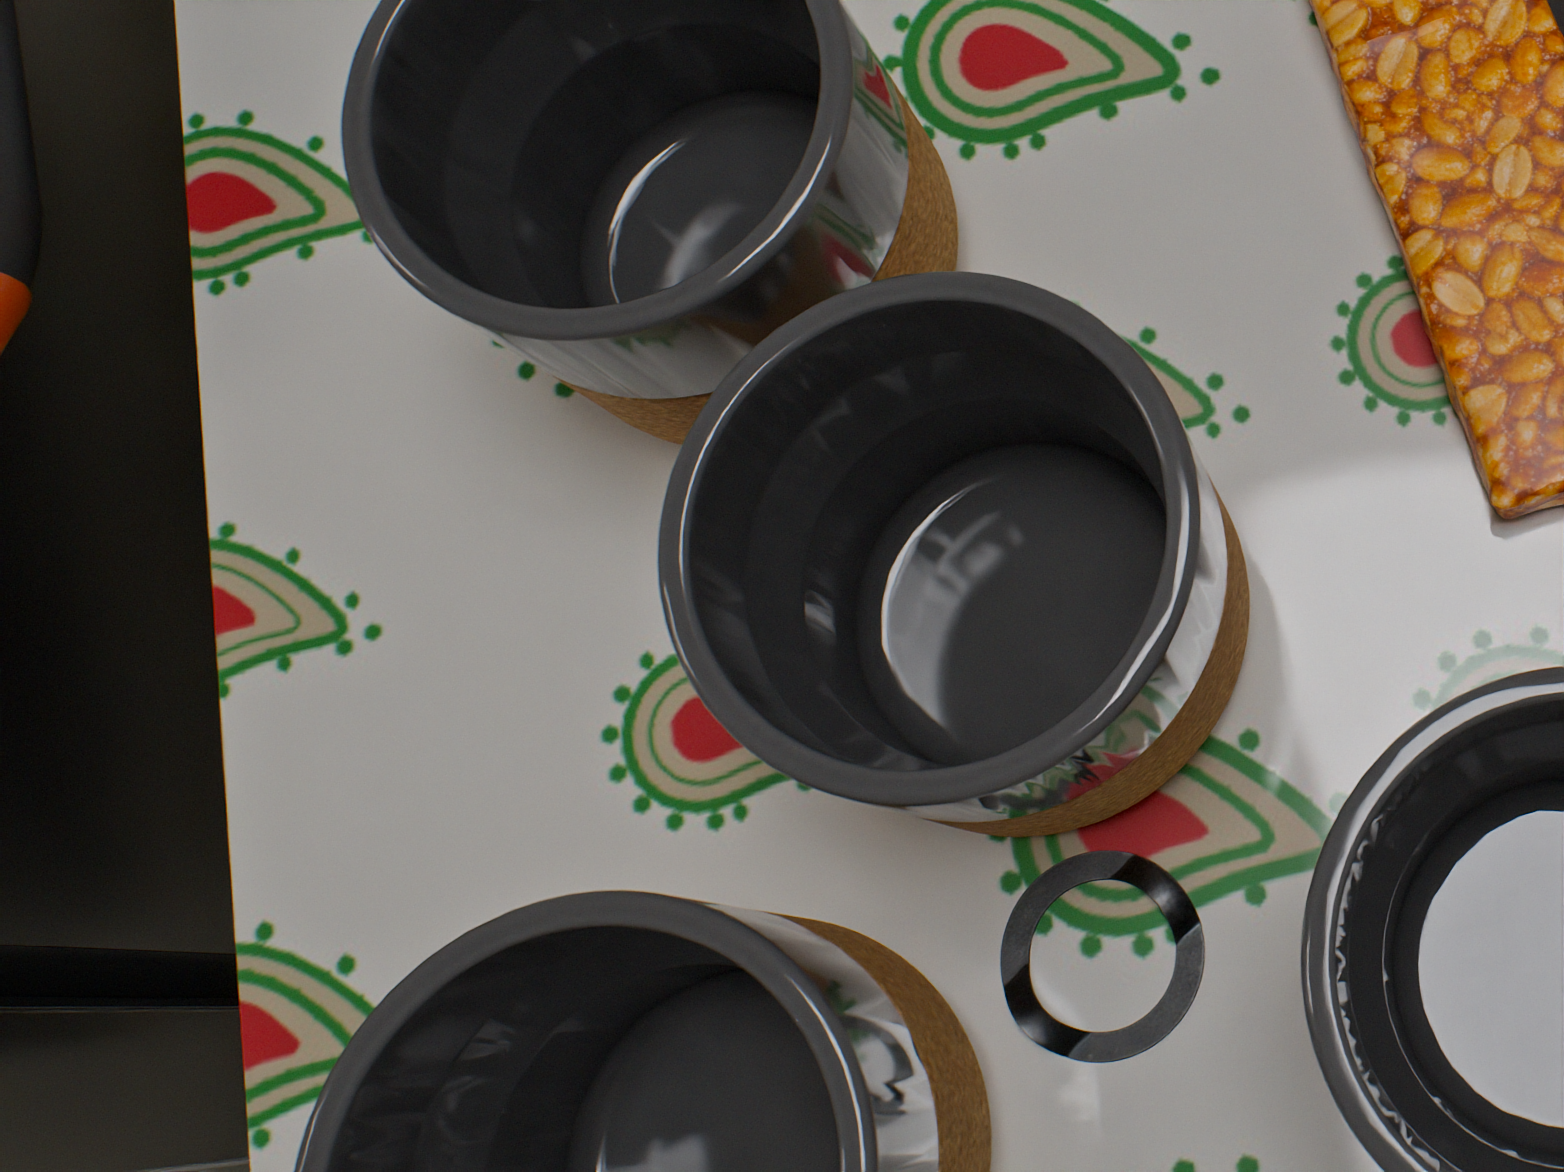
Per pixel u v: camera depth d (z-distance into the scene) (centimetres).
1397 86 41.2
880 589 38.9
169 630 58.3
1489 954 37.0
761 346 32.5
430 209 35.2
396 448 41.0
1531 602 39.8
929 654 38.6
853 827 38.9
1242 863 38.6
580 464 40.8
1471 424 39.4
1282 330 41.4
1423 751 30.7
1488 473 39.2
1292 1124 37.3
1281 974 38.0
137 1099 51.3
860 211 35.0
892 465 37.4
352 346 41.6
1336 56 41.5
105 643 55.2
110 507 57.3
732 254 32.9
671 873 38.7
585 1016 34.2
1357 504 40.4
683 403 36.4
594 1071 36.2
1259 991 38.0
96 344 59.0
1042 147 42.5
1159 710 33.1
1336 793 38.9
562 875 38.7
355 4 43.6
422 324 41.7
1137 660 31.1
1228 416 40.9
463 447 41.0
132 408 59.8
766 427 33.5
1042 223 42.1
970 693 38.4
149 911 53.7
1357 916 32.7
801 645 35.0
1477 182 40.6
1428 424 40.8
